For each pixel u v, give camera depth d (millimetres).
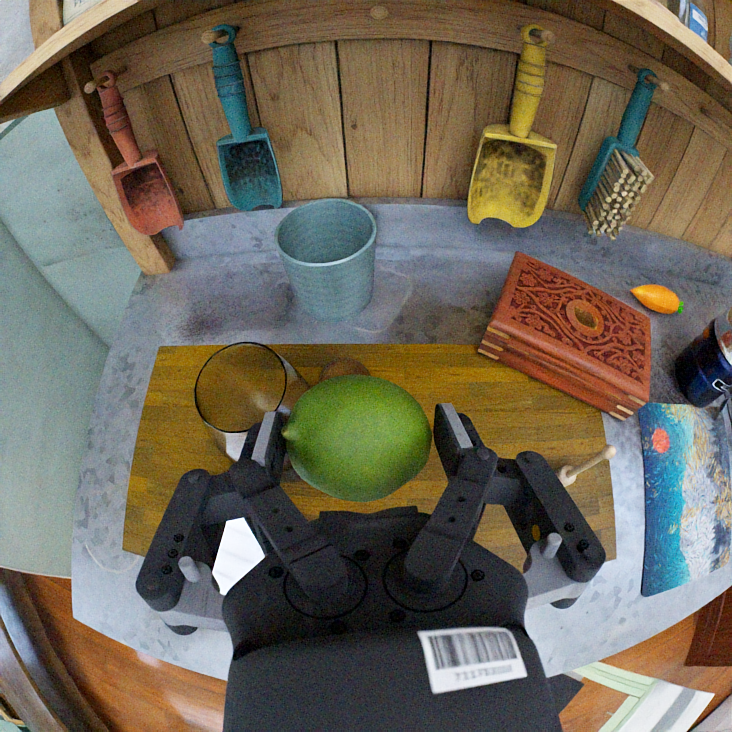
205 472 124
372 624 73
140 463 362
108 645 824
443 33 229
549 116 306
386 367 409
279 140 362
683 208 363
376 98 316
